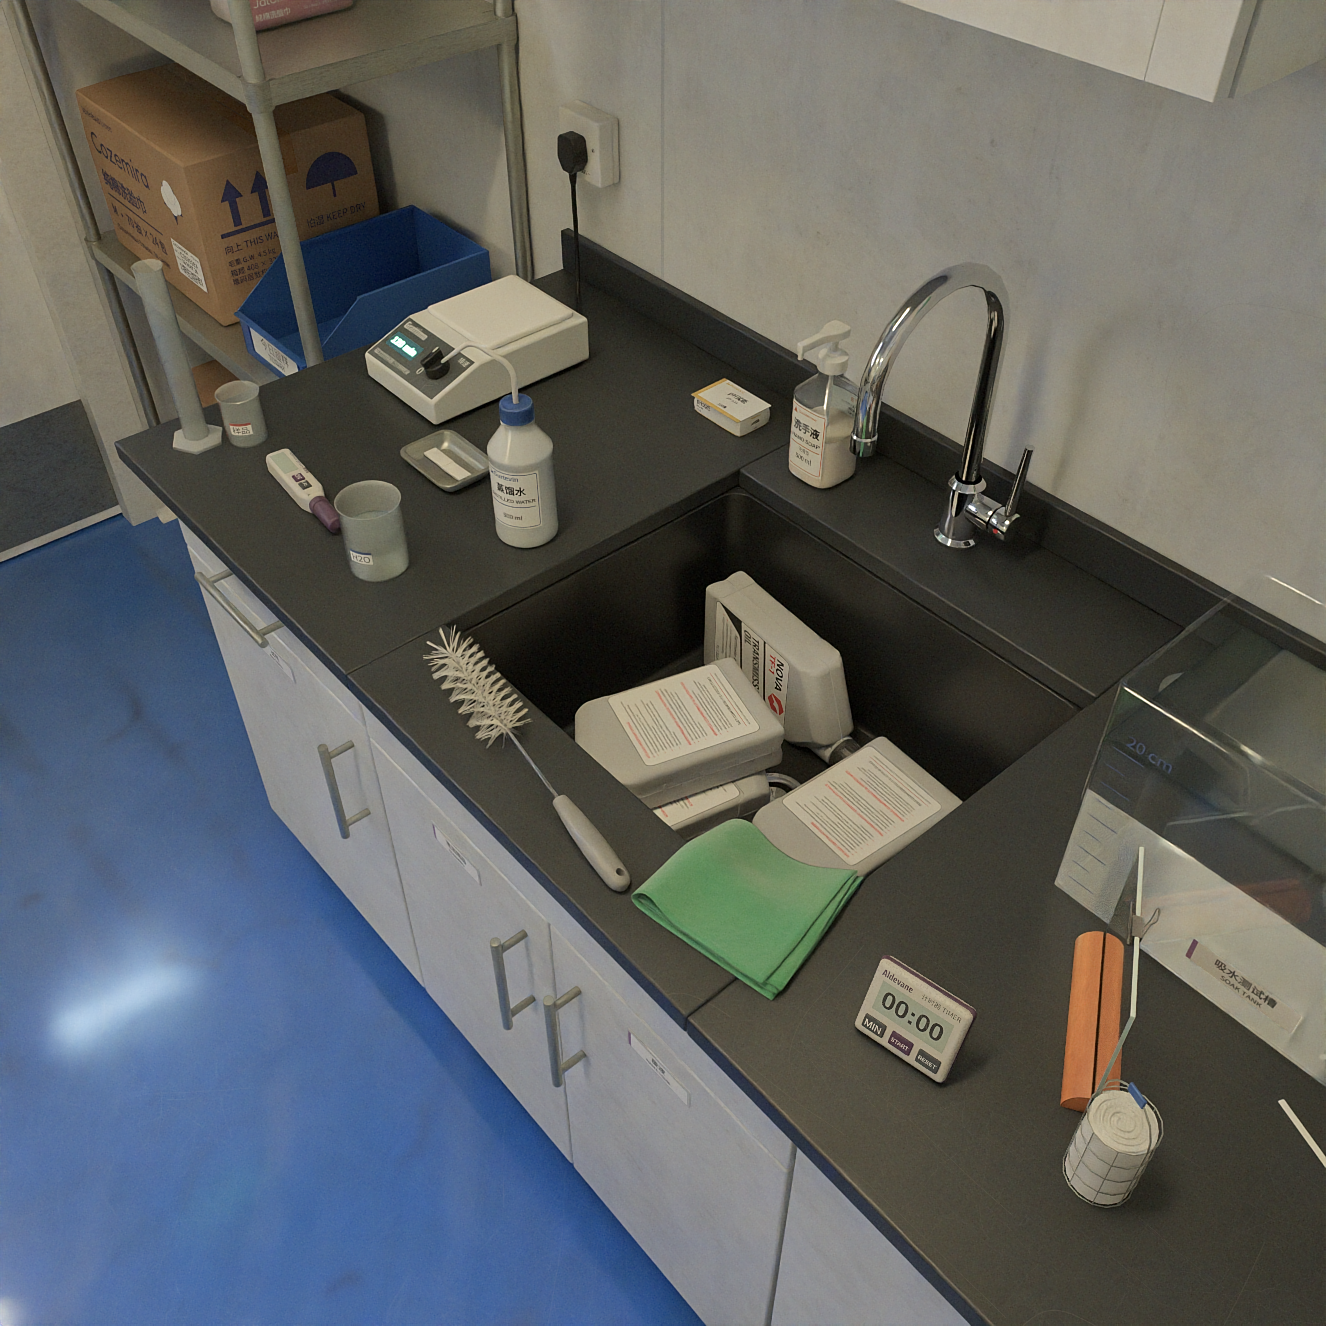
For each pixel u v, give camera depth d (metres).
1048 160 1.263
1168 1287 0.892
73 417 2.711
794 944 1.073
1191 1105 0.987
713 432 1.640
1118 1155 0.883
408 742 1.266
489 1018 1.692
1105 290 1.280
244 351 2.126
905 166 1.398
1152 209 1.204
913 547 1.473
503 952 1.390
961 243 1.388
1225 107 1.112
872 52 1.364
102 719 2.452
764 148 1.546
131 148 2.122
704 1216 1.382
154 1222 1.772
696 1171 1.335
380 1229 1.764
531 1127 1.868
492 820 1.185
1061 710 1.344
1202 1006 1.048
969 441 1.390
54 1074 1.929
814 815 1.441
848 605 1.535
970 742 1.476
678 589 1.626
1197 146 1.146
